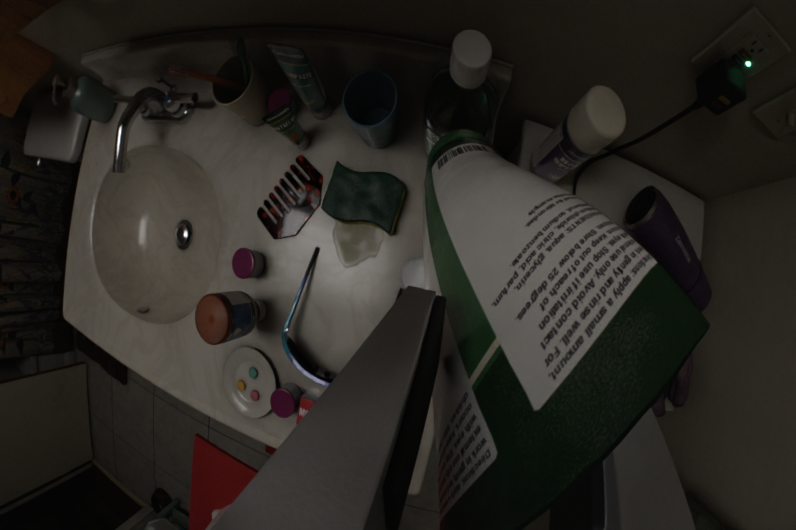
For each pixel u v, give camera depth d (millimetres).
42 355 1227
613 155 478
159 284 671
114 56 466
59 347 1340
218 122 527
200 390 527
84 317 565
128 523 1227
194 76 387
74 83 430
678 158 401
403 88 487
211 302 384
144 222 686
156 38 445
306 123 509
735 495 252
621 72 306
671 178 469
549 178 452
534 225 54
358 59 439
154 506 1400
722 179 371
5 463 750
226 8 379
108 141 560
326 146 506
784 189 247
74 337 1497
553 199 54
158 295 649
